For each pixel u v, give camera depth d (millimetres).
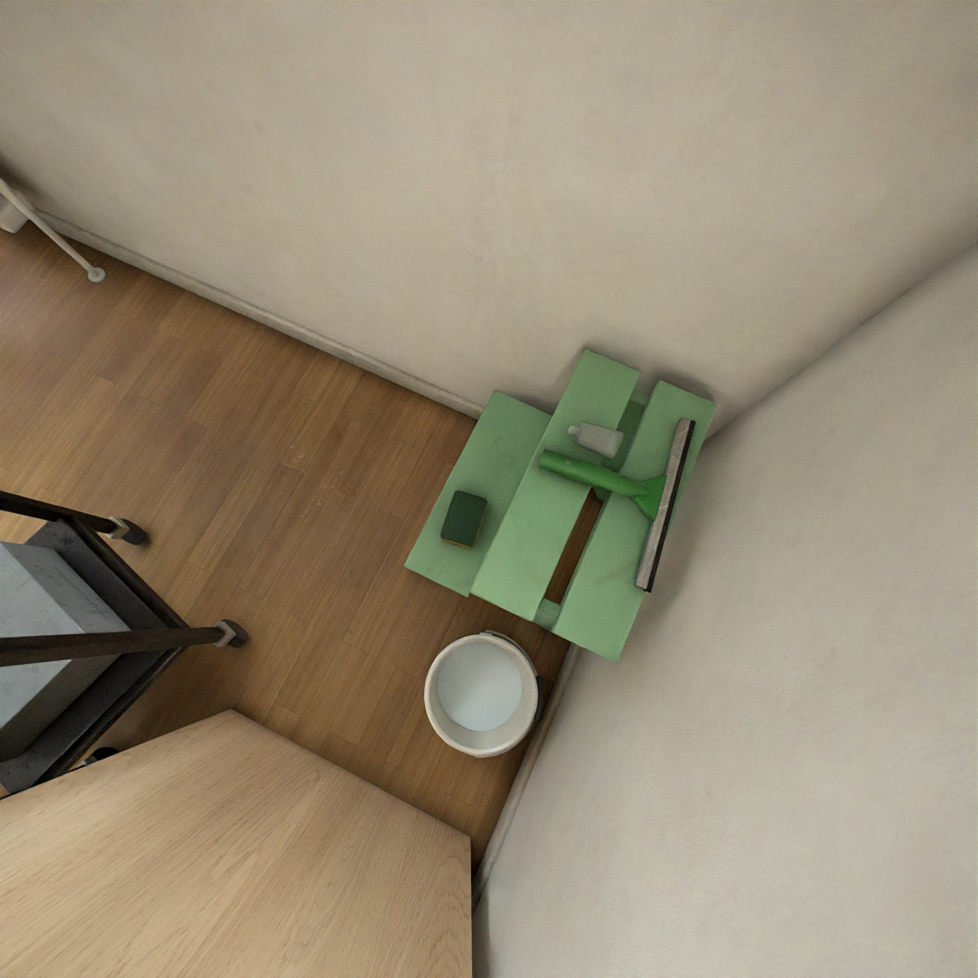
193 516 1053
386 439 1102
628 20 338
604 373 639
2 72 724
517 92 416
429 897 668
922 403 343
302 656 986
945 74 294
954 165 331
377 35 425
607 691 693
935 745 231
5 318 1164
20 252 1209
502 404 877
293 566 1030
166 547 1036
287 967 457
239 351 1151
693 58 341
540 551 581
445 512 827
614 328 636
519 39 379
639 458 611
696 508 681
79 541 816
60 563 789
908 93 309
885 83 309
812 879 260
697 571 582
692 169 410
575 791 639
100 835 503
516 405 876
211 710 959
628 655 678
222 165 692
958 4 268
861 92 318
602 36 353
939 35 281
